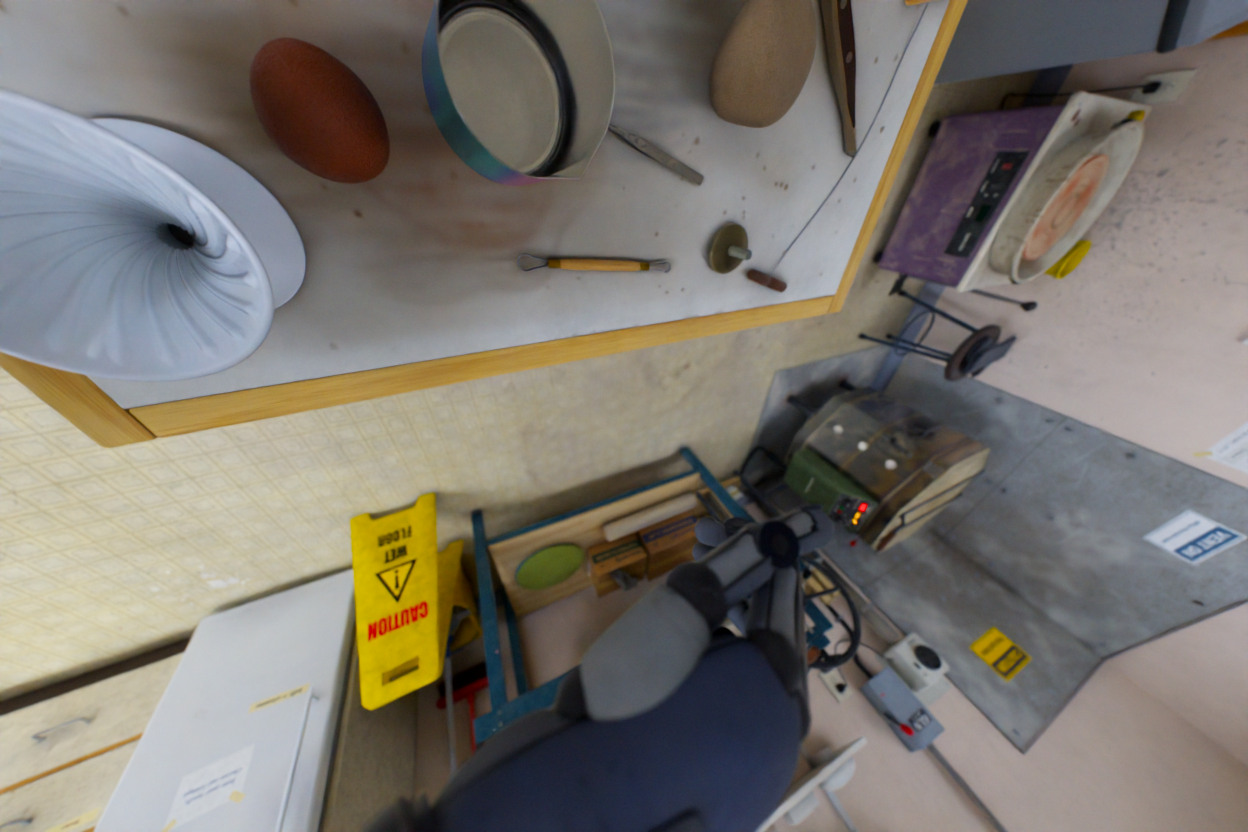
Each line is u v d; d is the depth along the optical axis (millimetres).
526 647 1707
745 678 93
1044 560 1812
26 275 154
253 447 1010
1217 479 1309
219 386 256
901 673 1611
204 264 195
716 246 354
